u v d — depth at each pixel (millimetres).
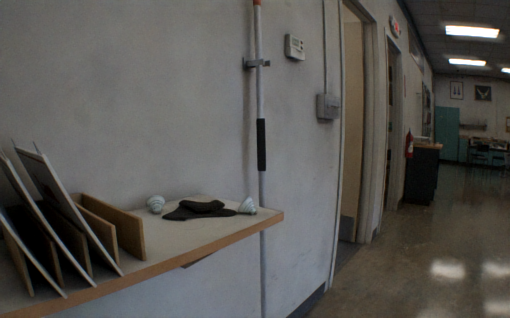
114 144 712
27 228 471
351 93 2660
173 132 859
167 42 797
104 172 697
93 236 383
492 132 8028
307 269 1681
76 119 621
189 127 904
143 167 789
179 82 853
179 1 803
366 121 2657
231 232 640
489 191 4695
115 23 658
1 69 451
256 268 1264
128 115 735
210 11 907
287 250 1461
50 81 553
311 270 1729
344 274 2218
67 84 589
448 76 8797
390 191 3812
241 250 1168
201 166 960
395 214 3665
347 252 2621
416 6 3889
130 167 757
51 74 552
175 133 865
